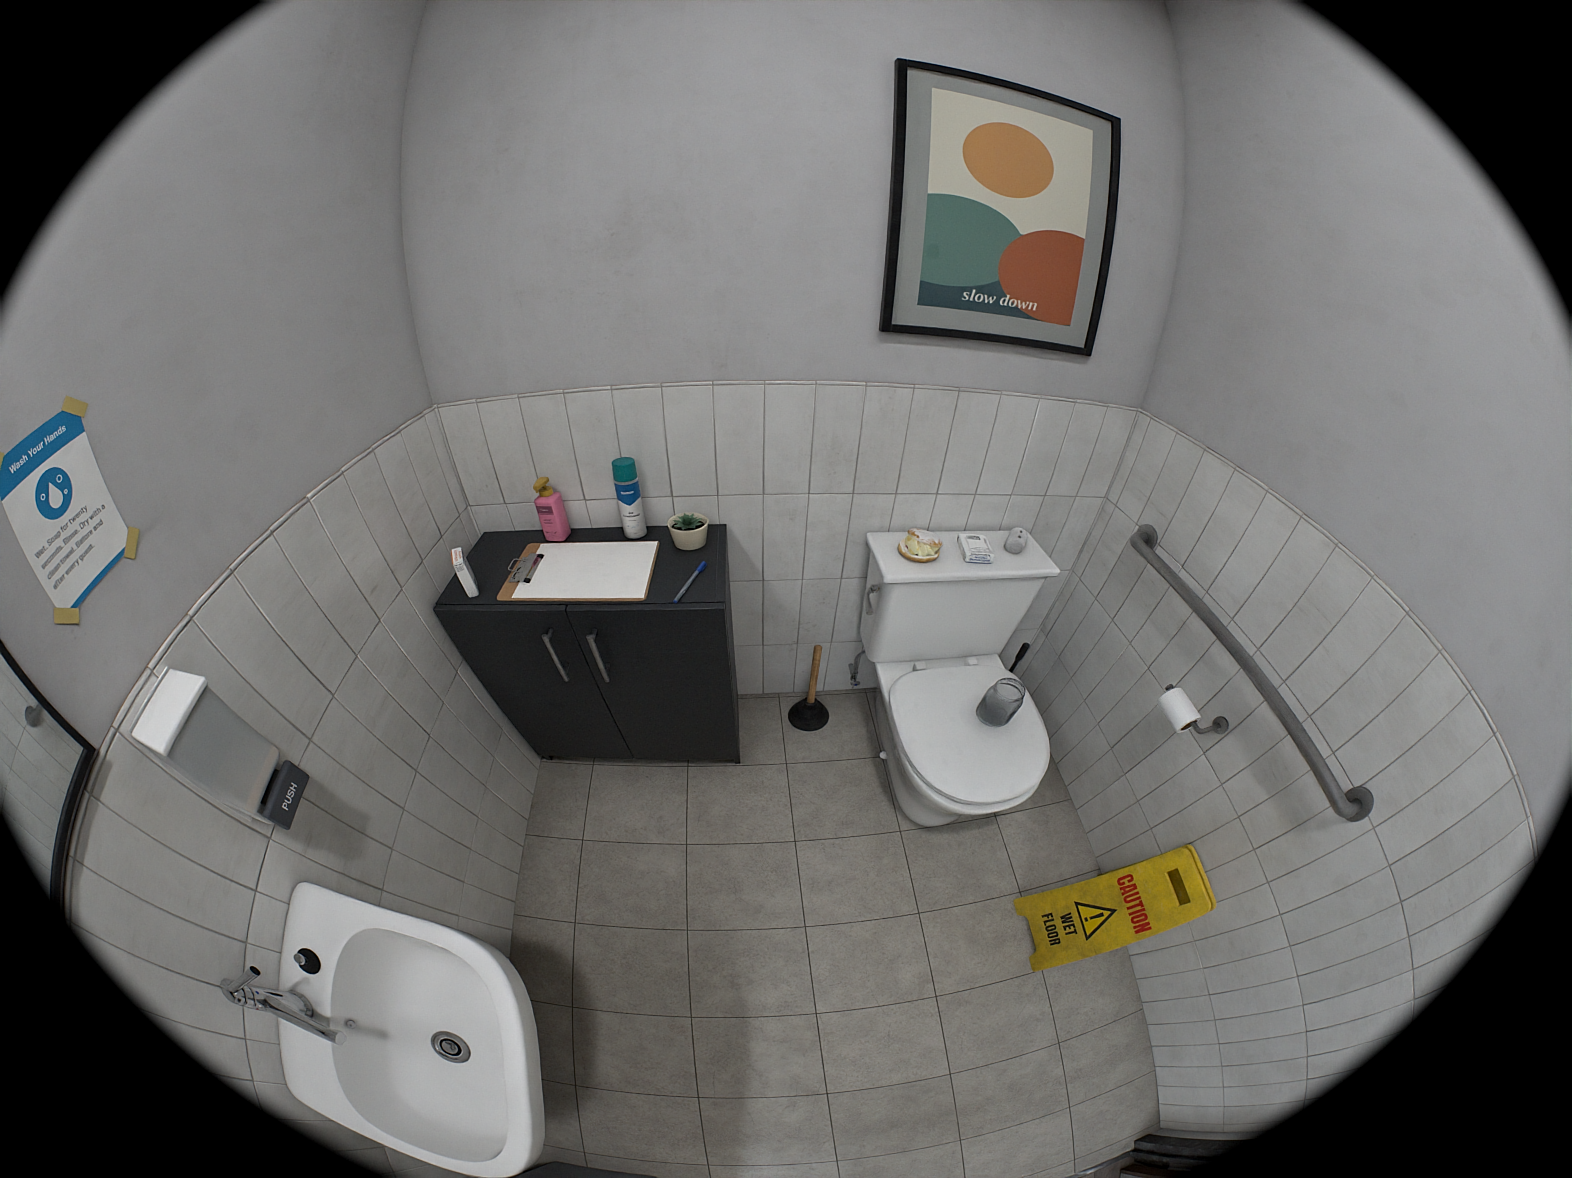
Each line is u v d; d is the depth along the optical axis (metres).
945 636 1.285
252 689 0.418
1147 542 1.073
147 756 0.201
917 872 1.146
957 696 1.189
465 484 1.079
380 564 0.769
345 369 0.624
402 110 0.433
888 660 1.340
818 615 1.470
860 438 1.094
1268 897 0.474
